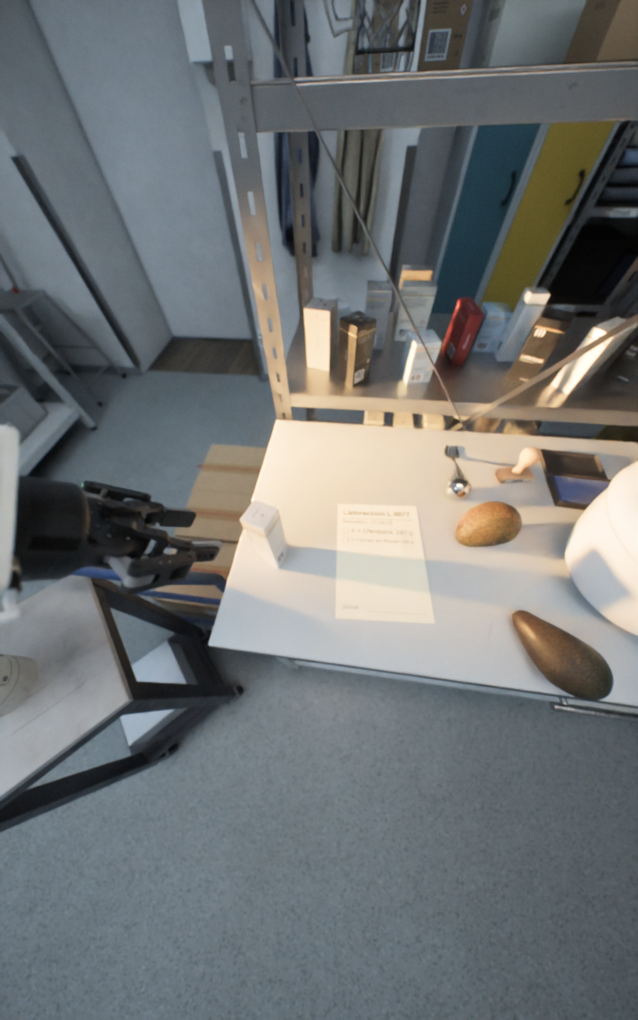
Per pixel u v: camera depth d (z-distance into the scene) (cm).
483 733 104.7
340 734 105.8
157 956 80.0
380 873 87.1
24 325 211.4
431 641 40.2
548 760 100.2
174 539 26.3
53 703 47.5
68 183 167.7
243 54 29.2
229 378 233.9
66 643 52.5
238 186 37.1
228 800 96.9
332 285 171.3
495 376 63.9
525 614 38.8
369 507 52.8
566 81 28.4
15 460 14.9
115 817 95.4
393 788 97.4
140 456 187.7
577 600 42.6
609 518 34.2
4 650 52.2
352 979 77.1
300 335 76.5
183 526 33.3
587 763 99.5
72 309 202.8
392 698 111.4
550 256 153.1
